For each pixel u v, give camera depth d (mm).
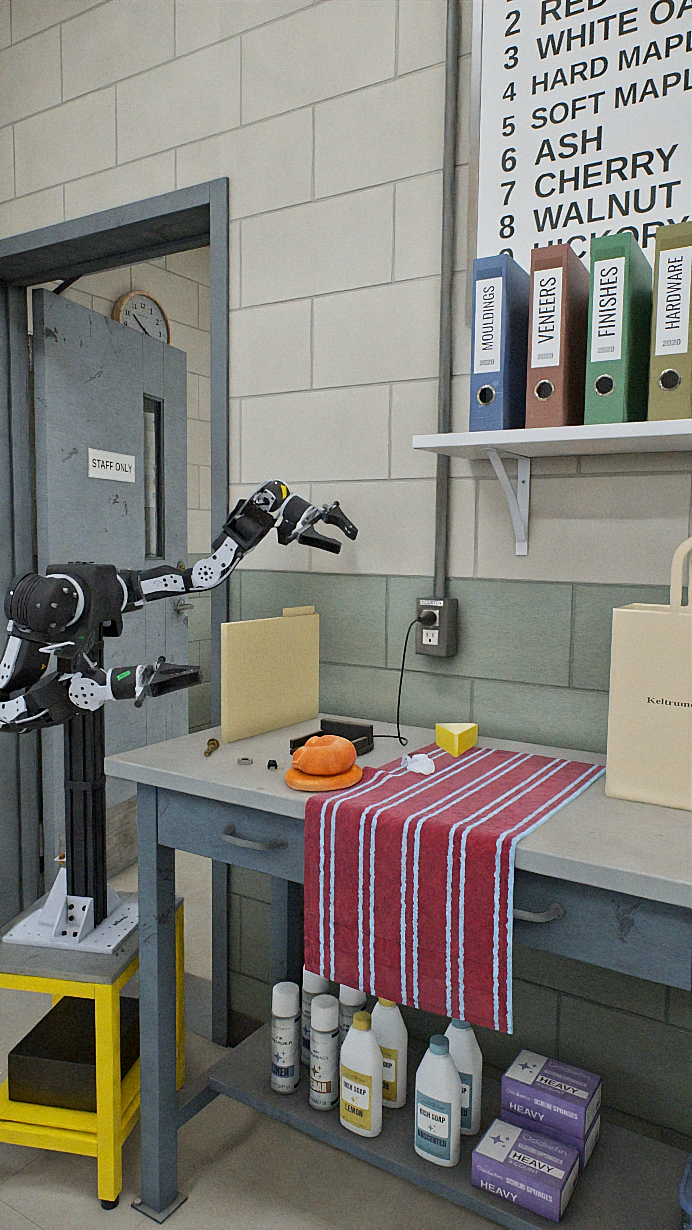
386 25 1714
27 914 1828
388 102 1723
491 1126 1480
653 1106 1581
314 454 1881
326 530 1878
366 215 1769
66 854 1737
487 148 1600
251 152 1913
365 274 1780
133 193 2114
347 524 1764
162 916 1562
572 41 1503
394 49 1708
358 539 1836
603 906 1098
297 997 1650
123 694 1436
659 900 1006
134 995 2369
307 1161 1752
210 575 1798
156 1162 1598
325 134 1807
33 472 3101
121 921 1779
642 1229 1339
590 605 1577
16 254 2355
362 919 1223
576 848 1090
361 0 1739
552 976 1669
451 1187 1421
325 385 1853
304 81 1826
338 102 1785
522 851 1094
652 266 1458
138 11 2062
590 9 1482
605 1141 1534
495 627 1681
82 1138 1621
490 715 1700
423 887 1166
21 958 1638
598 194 1498
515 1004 1716
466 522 1698
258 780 1377
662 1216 1365
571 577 1592
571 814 1226
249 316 1949
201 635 3935
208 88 1965
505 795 1300
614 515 1542
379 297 1766
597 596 1569
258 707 1690
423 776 1399
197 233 2174
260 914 2060
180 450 3548
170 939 1584
